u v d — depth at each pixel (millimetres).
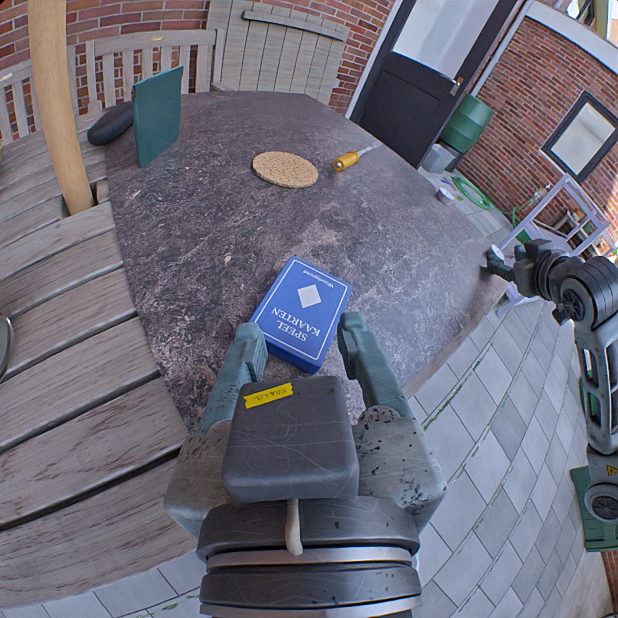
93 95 543
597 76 932
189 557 554
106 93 580
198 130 375
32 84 340
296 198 333
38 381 140
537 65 1448
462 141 2468
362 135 553
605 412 165
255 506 52
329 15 1023
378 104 1717
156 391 175
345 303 240
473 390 1200
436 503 60
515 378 1348
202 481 68
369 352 149
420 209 424
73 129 164
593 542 713
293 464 52
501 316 1607
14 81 275
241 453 55
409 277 316
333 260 291
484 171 2801
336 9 990
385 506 55
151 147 279
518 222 2718
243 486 50
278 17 890
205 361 197
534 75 1562
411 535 51
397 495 60
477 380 1242
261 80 1235
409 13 1045
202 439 84
